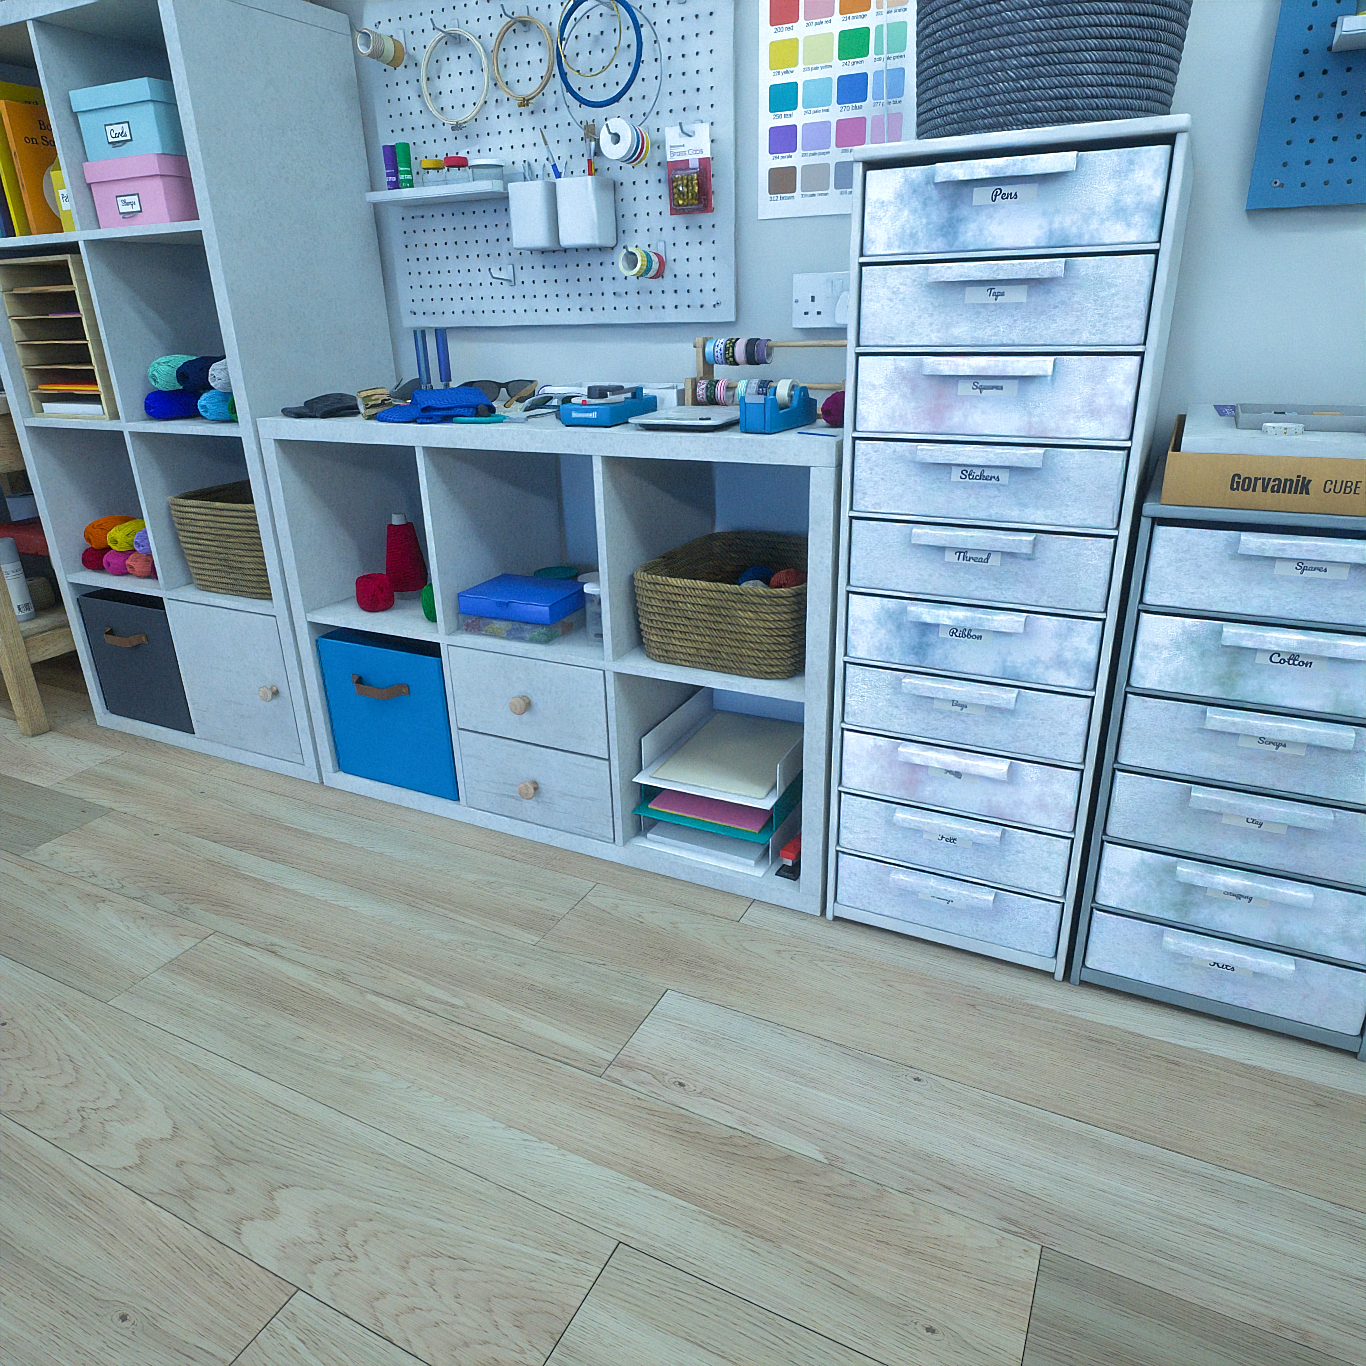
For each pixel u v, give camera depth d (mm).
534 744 1719
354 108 1860
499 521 1812
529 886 1654
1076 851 1310
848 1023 1321
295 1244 1030
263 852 1782
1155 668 1181
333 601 1933
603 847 1719
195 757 2174
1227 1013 1290
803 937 1503
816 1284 973
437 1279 989
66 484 2178
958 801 1365
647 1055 1276
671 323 1753
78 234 1801
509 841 1796
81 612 2239
